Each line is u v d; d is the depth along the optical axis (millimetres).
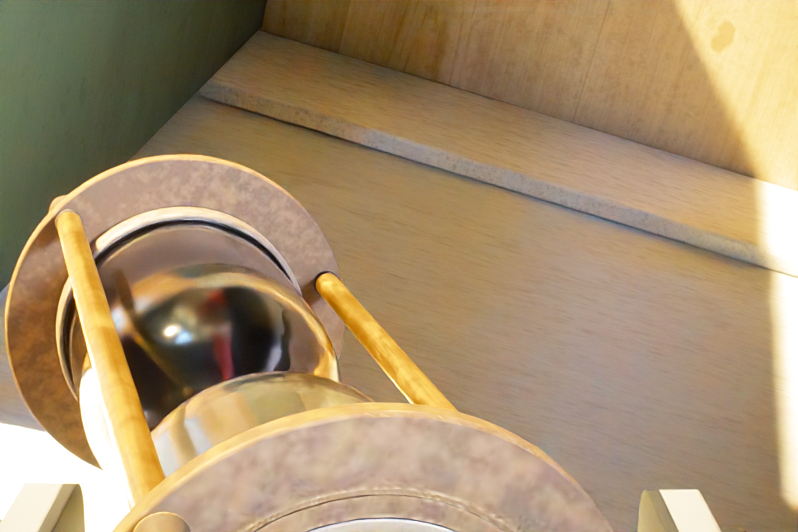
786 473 729
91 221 290
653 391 770
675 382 784
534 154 979
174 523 151
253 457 154
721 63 1008
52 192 708
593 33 1018
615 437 722
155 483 161
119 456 172
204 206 296
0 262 664
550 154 986
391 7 1039
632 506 673
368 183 912
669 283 888
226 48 977
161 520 150
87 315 223
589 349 793
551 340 792
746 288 907
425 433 159
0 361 657
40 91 649
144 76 805
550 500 165
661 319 844
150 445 173
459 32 1037
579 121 1048
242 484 154
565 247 898
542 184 945
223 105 965
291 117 960
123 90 774
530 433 708
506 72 1043
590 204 944
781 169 1032
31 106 643
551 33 1024
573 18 1016
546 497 165
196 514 153
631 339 814
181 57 870
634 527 659
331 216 861
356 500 158
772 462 735
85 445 301
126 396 187
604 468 696
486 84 1050
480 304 809
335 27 1054
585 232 923
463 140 972
